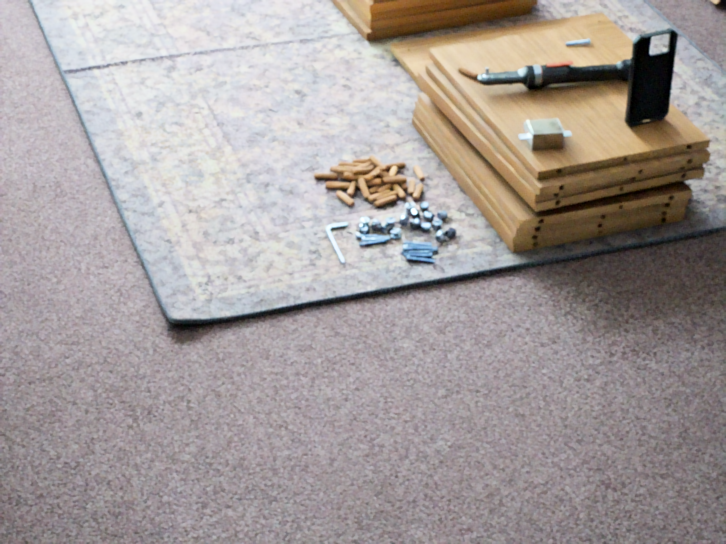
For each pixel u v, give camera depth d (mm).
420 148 3051
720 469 2366
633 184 2787
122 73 3269
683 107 3179
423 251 2770
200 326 2625
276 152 3035
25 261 2764
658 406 2477
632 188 2791
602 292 2708
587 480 2345
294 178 2966
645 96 2831
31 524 2265
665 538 2254
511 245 2782
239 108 3164
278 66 3298
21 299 2679
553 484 2338
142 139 3068
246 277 2719
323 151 3040
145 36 3395
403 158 3022
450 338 2606
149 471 2352
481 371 2540
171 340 2596
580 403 2481
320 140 3070
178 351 2573
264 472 2353
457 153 2946
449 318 2647
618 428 2436
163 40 3382
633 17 3482
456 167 2949
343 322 2637
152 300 2680
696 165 2821
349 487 2329
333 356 2566
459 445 2402
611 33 3387
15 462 2366
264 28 3428
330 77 3263
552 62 3023
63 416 2447
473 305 2676
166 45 3364
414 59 3292
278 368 2542
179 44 3368
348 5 3473
